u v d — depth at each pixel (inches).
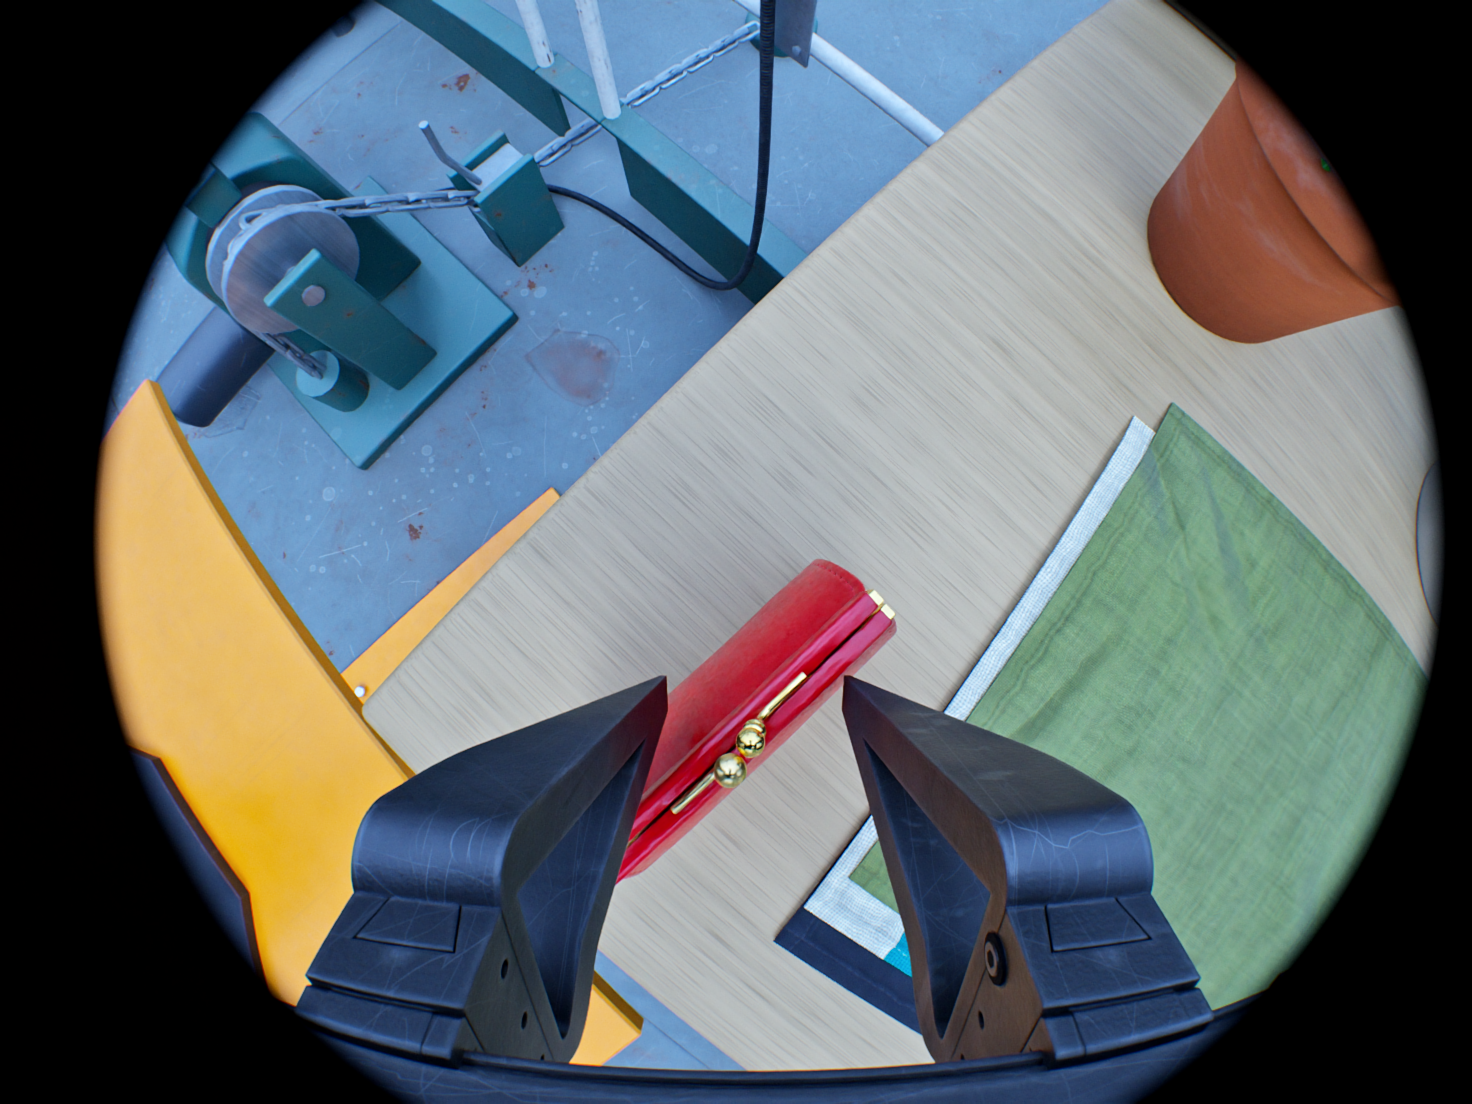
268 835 9.55
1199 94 9.05
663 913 7.19
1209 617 7.82
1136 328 8.40
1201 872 7.43
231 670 9.82
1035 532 7.97
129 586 9.80
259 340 34.65
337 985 2.01
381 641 38.31
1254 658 7.81
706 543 7.70
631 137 34.71
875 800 4.56
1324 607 7.99
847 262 8.22
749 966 7.17
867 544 7.82
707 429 7.86
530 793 2.90
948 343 8.18
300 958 9.32
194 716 9.67
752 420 7.91
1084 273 8.44
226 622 9.91
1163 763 7.57
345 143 42.38
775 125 44.53
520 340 41.48
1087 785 2.94
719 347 8.00
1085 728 7.56
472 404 40.81
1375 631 8.06
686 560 7.66
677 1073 1.99
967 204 8.44
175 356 32.58
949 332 8.20
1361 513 8.36
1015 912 2.49
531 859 2.77
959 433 8.05
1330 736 7.74
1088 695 7.61
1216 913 7.38
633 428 7.85
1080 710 7.58
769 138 24.24
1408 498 8.48
